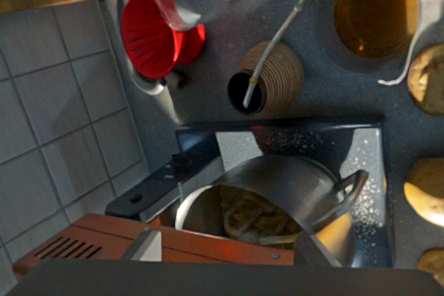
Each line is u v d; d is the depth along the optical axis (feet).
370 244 1.725
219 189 1.738
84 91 2.281
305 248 0.438
